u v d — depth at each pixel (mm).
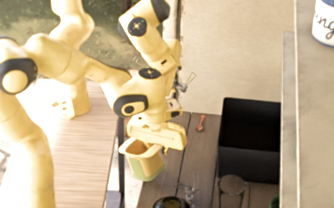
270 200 2420
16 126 2086
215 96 3058
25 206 2285
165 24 2900
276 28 2840
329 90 1609
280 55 2906
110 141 2830
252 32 2865
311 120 1515
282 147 1942
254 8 2805
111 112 2986
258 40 2881
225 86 3023
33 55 2006
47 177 2129
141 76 2199
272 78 2971
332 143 1453
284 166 1877
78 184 2621
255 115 2674
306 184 1350
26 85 1977
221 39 2901
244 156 2422
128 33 2276
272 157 2408
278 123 2678
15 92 1974
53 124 2909
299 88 1612
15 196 2559
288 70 2255
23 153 2157
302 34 1811
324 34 1757
